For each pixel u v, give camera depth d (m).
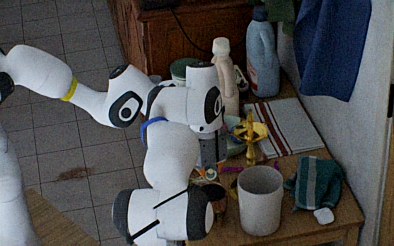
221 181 2.693
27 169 3.733
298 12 2.643
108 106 2.467
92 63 4.394
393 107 2.189
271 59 2.953
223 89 2.878
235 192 2.642
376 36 2.228
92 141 3.874
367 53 2.316
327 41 2.388
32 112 4.074
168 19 3.066
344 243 2.609
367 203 2.467
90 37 4.603
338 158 2.727
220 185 2.533
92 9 4.850
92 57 4.440
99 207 3.518
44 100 4.149
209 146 2.295
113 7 4.176
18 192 2.480
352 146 2.571
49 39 4.608
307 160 2.749
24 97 4.178
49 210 2.887
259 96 3.040
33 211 2.885
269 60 2.951
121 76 2.466
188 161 1.884
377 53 2.242
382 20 2.167
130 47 3.622
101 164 3.741
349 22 2.343
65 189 3.617
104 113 2.483
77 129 3.950
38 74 2.325
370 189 2.423
